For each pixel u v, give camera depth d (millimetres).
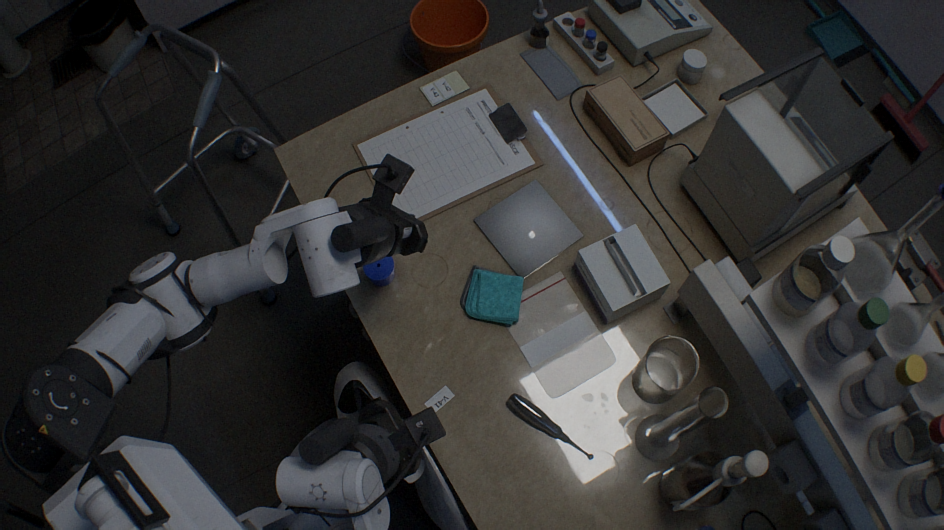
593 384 1232
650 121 1359
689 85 1467
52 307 2172
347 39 2545
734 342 1102
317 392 2056
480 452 1192
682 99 1441
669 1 1501
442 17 2364
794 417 1025
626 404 1216
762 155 1056
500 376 1241
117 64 1548
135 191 2330
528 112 1443
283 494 823
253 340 2118
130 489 667
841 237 681
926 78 2294
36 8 2549
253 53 2539
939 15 2061
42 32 2677
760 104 1086
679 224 1342
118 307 872
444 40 2465
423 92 1463
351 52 2520
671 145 1409
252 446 1996
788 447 1025
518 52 1504
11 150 2433
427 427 911
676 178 1380
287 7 2623
